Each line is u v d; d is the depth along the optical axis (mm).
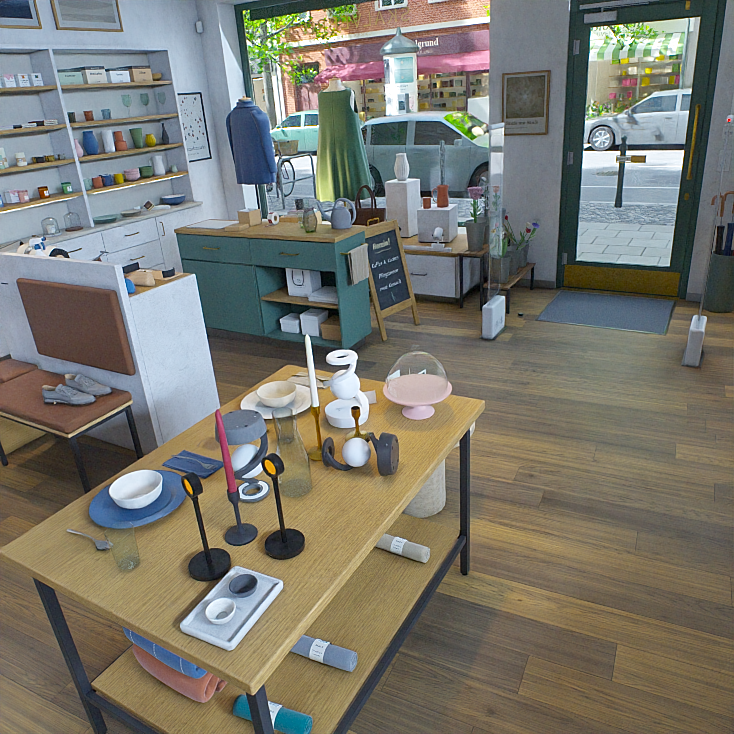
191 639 1267
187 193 6421
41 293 3271
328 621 1974
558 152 5178
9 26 4805
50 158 5064
